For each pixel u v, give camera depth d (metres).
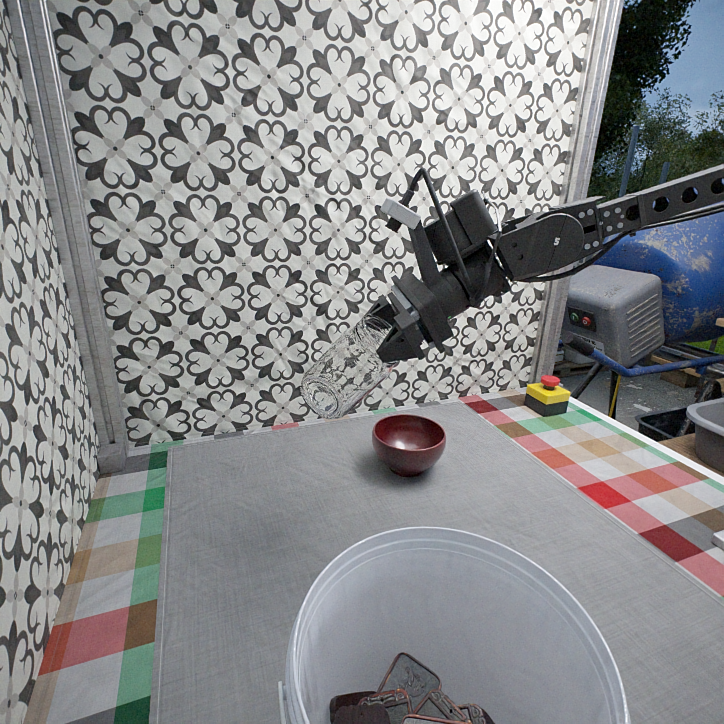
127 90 0.652
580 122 0.928
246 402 0.886
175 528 0.633
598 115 0.910
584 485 0.756
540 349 1.106
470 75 0.827
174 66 0.663
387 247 0.883
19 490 0.442
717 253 1.326
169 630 0.485
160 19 0.638
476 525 0.654
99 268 0.716
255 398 0.891
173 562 0.575
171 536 0.618
